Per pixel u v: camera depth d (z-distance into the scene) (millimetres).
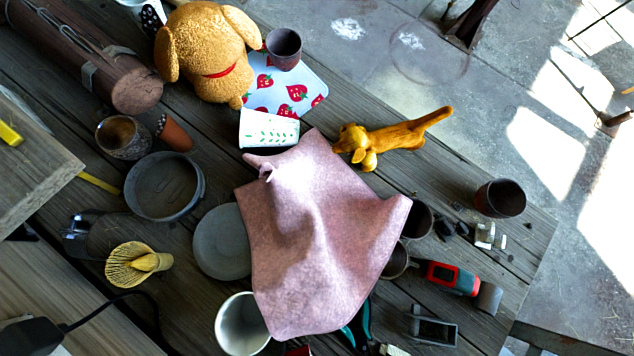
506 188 518
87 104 557
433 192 552
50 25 474
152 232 493
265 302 371
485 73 1712
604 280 1382
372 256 434
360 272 438
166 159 530
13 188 252
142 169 512
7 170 256
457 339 476
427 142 584
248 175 536
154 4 528
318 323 373
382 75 1655
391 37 1744
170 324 453
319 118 584
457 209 539
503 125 1610
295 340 459
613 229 1466
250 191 523
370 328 472
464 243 526
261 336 399
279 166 442
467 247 525
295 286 379
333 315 381
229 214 499
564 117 1656
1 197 249
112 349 342
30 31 485
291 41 584
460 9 1855
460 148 1546
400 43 1735
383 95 1614
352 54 1685
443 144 586
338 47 1693
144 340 398
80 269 722
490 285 478
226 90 531
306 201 439
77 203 499
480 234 528
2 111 272
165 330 450
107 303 353
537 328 491
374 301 485
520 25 1850
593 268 1398
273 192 432
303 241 421
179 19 417
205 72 483
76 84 568
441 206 545
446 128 1578
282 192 430
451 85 1668
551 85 1720
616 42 1865
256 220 496
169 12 637
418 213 503
